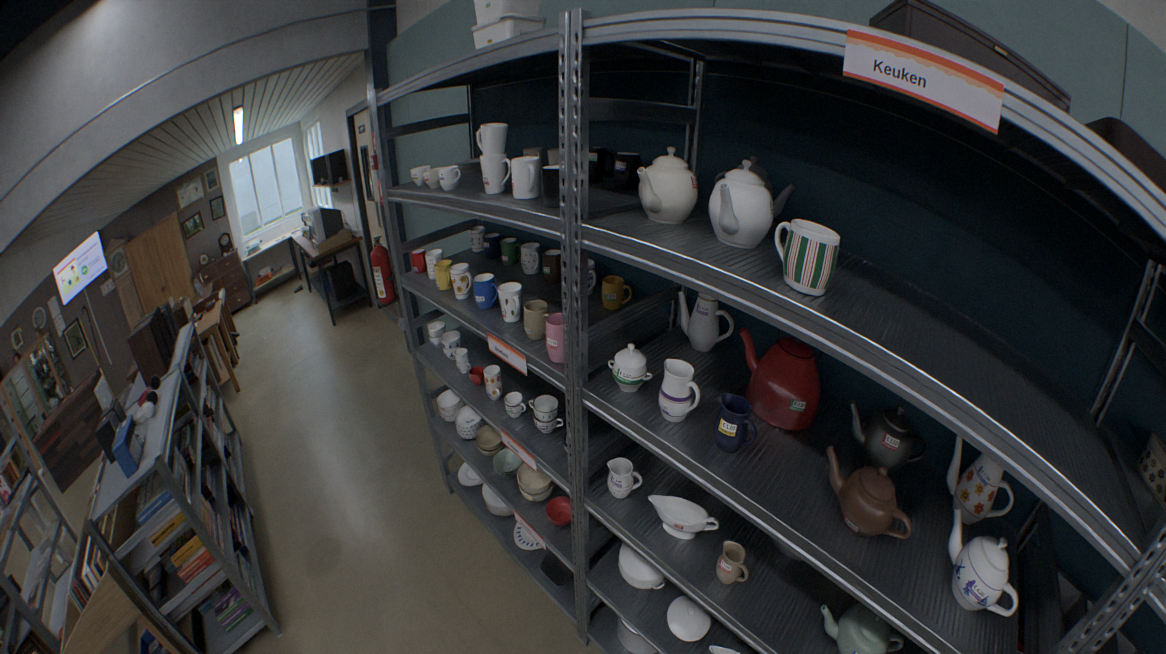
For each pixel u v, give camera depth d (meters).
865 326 0.525
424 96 2.006
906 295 0.677
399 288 1.691
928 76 0.270
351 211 3.917
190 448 1.378
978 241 0.580
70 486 2.082
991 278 0.589
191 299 4.022
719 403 1.003
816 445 0.912
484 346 1.867
